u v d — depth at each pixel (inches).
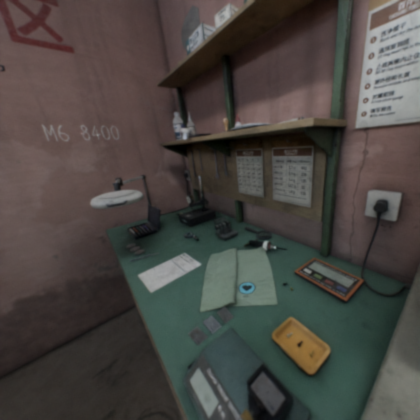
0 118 38.08
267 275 27.49
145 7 49.81
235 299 22.99
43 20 39.16
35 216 44.11
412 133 20.45
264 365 14.40
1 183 39.82
